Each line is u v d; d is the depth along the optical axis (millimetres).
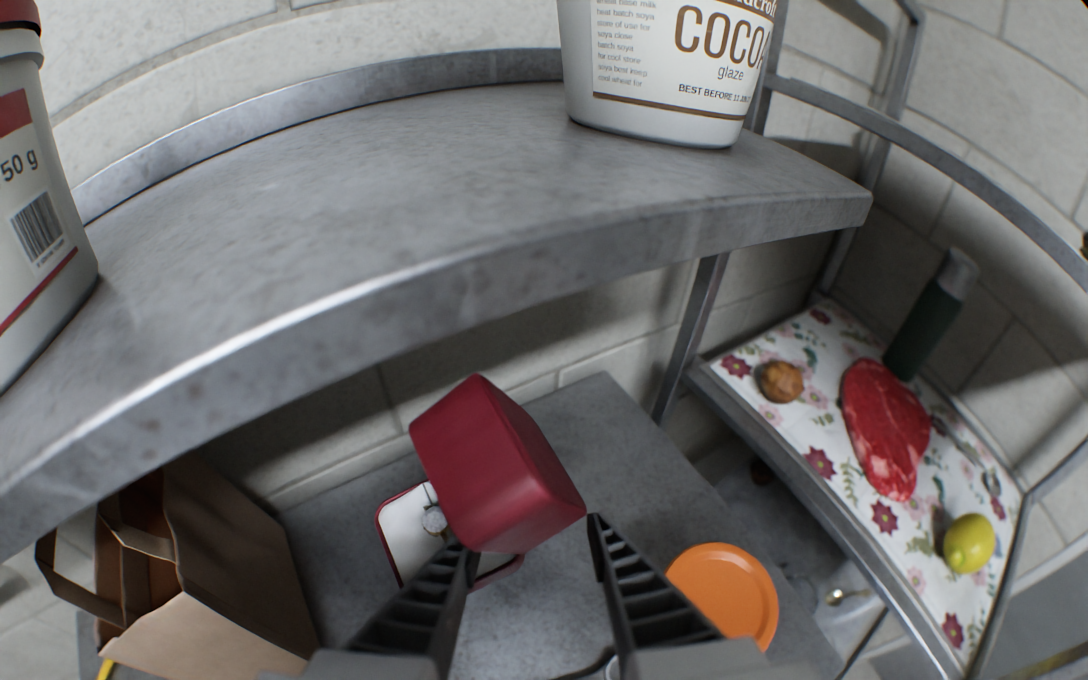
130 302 83
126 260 104
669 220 98
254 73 171
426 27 197
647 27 95
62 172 68
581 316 509
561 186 101
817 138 434
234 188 130
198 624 217
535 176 106
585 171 109
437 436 130
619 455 508
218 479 345
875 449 426
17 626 324
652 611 101
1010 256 328
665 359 686
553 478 133
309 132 182
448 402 131
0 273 52
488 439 122
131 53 112
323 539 451
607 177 106
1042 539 379
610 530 137
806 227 130
